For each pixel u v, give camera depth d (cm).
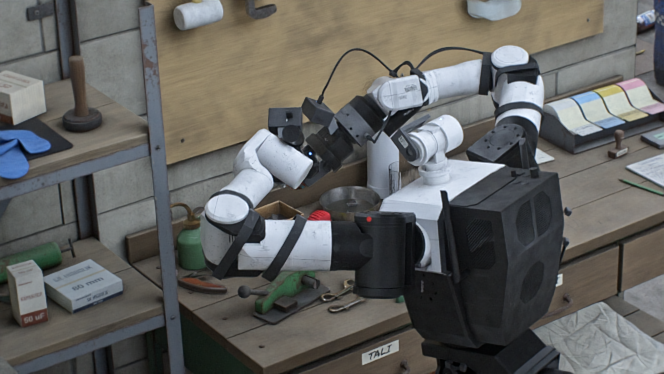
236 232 288.8
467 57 427.3
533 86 339.4
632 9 462.8
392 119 347.6
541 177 304.4
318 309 367.0
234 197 294.8
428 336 315.8
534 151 327.9
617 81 465.7
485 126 441.3
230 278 381.2
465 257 300.8
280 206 403.8
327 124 341.5
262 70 390.5
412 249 298.4
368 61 408.4
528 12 434.5
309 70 398.6
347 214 401.0
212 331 361.8
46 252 363.8
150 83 329.1
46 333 341.3
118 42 368.7
